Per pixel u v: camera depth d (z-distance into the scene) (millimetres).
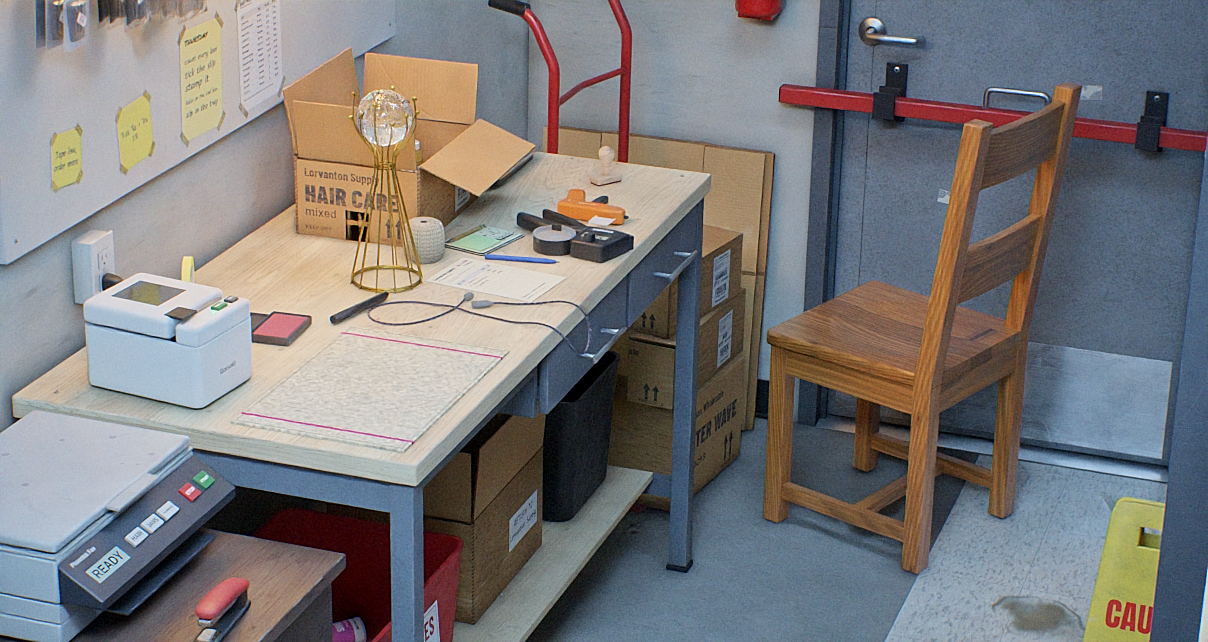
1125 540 4334
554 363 4303
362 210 4617
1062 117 5224
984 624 5167
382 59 4863
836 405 6127
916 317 5530
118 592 3463
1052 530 5585
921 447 5261
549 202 4876
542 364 4277
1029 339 5900
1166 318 5769
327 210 4639
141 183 4237
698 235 5079
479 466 4530
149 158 4252
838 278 6007
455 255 4584
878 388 5295
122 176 4172
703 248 5591
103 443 3732
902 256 5932
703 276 5562
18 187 3865
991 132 4971
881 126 5835
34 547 3434
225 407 3916
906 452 5761
